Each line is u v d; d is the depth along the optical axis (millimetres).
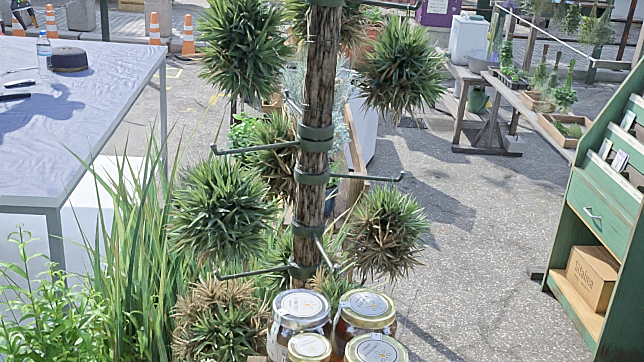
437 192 4216
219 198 1068
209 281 1252
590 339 2719
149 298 1290
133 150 4458
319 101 1116
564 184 4509
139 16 8125
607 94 6876
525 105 3917
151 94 5635
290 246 1434
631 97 2794
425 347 2745
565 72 7342
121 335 1315
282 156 1298
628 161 2654
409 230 1207
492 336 2852
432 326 2885
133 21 7818
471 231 3751
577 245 3112
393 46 1009
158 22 7090
